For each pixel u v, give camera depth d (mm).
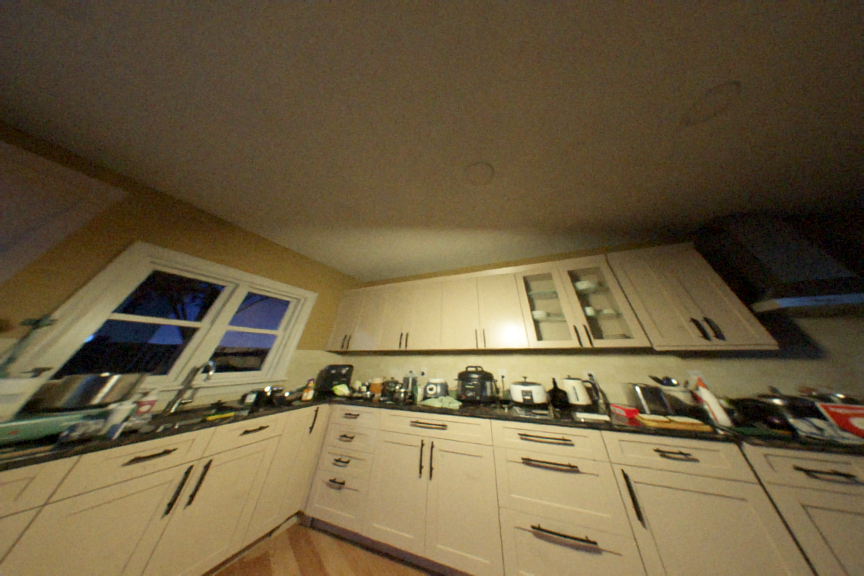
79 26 726
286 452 1329
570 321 1590
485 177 1323
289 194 1469
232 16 704
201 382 1459
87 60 809
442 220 1740
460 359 2036
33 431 783
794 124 1022
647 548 821
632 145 1125
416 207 1591
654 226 1811
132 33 742
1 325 930
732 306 1310
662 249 1621
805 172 1284
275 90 898
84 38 754
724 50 778
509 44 765
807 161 1213
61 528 702
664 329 1374
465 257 2375
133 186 1343
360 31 736
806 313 1274
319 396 1726
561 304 1679
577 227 1828
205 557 960
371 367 2336
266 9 690
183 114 988
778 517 761
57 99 932
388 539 1102
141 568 811
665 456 930
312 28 729
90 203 1016
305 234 1943
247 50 782
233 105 952
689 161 1215
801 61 806
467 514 1053
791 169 1264
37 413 870
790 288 1231
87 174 1201
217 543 1000
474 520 1033
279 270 2066
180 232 1495
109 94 914
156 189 1429
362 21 714
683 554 792
